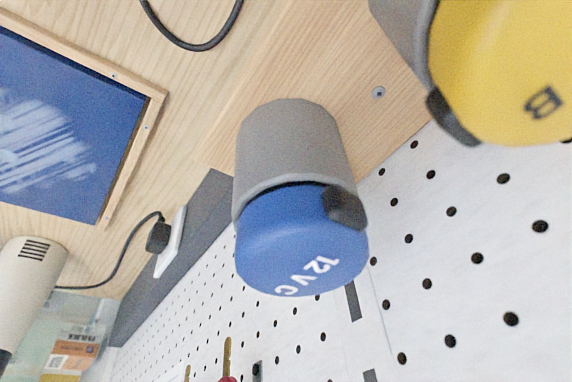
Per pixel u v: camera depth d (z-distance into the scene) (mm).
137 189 456
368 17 128
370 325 157
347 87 150
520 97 68
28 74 305
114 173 409
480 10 59
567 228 106
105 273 619
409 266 152
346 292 178
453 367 120
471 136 81
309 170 116
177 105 361
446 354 124
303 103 148
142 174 435
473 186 139
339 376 163
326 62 140
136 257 587
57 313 2692
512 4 55
